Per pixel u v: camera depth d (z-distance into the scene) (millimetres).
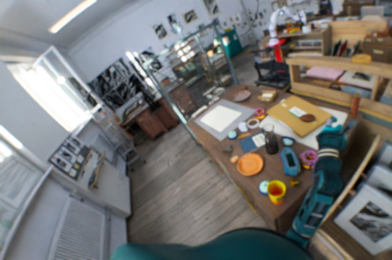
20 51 1580
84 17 2729
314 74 1074
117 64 4647
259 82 1628
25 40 1675
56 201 1270
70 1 1832
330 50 1914
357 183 646
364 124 706
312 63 806
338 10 2345
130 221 2167
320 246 782
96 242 1313
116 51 4427
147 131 3611
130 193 2630
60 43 2934
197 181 2119
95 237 1345
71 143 1941
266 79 1572
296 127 818
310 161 620
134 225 2065
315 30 1803
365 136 738
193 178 2200
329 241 513
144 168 3101
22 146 1100
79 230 1231
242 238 96
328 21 1791
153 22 4447
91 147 2491
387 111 503
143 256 83
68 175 1538
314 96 967
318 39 2118
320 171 312
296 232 342
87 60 4132
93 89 4391
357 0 1794
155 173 2771
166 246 114
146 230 1895
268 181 722
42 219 986
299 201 703
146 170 3006
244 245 87
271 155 822
